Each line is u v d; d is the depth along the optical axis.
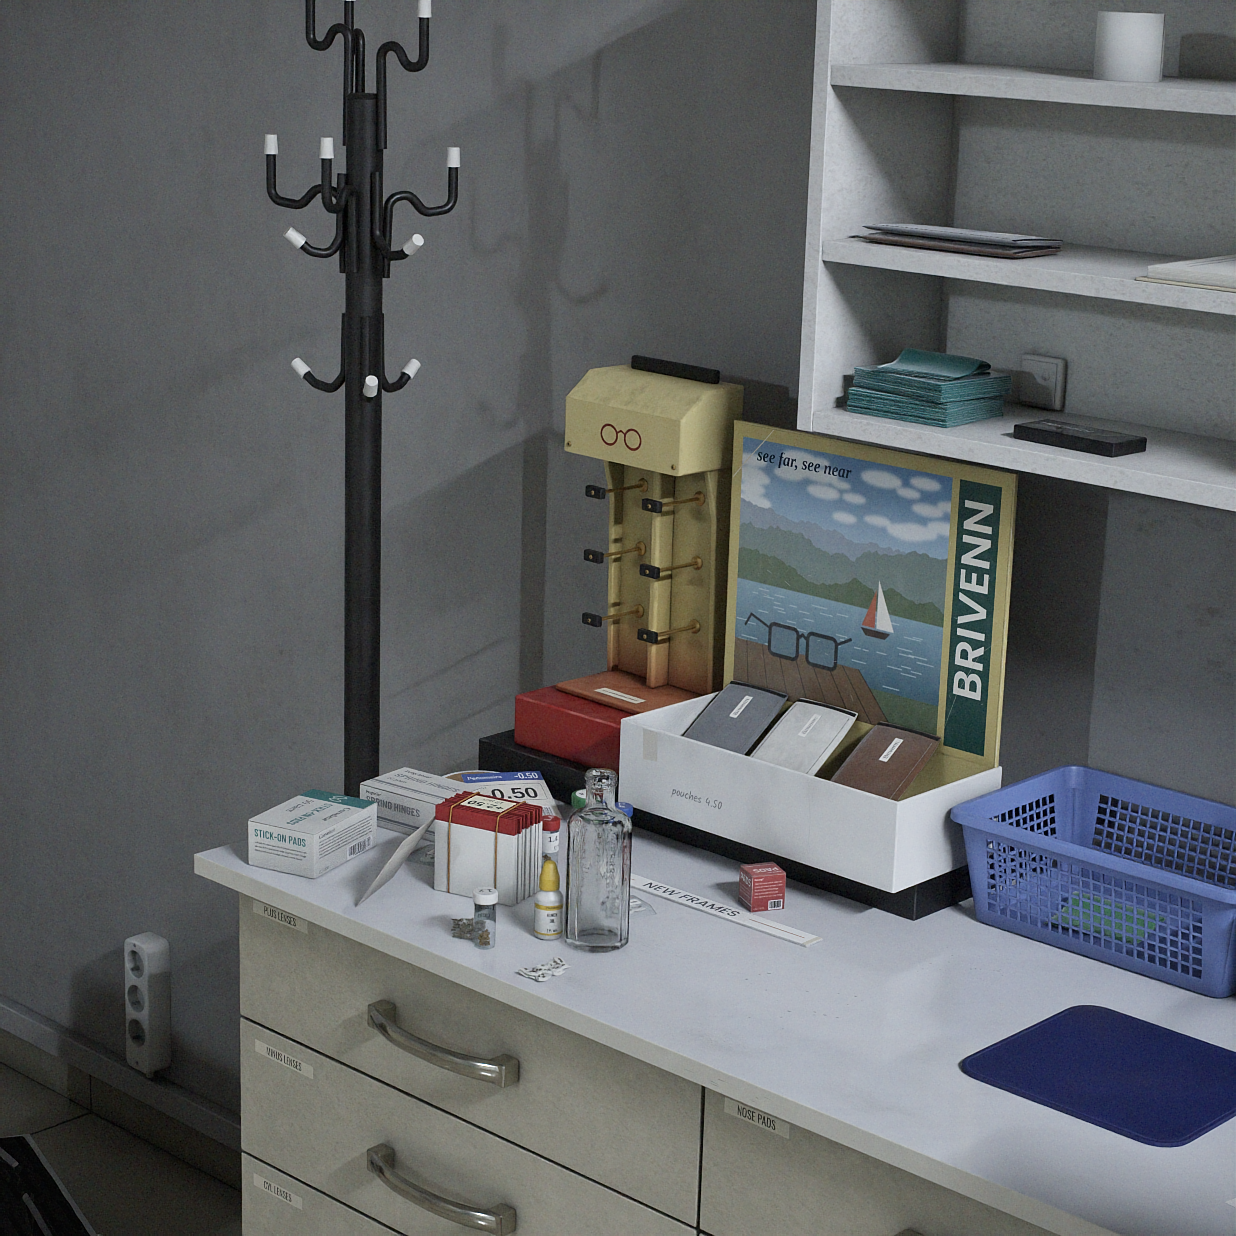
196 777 3.557
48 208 3.575
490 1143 2.320
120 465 3.559
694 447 2.596
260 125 3.237
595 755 2.673
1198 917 2.422
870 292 2.474
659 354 2.838
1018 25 2.447
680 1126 2.149
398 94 3.056
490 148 2.965
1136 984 2.268
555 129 2.890
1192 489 2.178
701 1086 2.126
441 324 3.070
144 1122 3.769
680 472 2.591
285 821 2.477
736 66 2.697
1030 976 2.278
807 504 2.542
